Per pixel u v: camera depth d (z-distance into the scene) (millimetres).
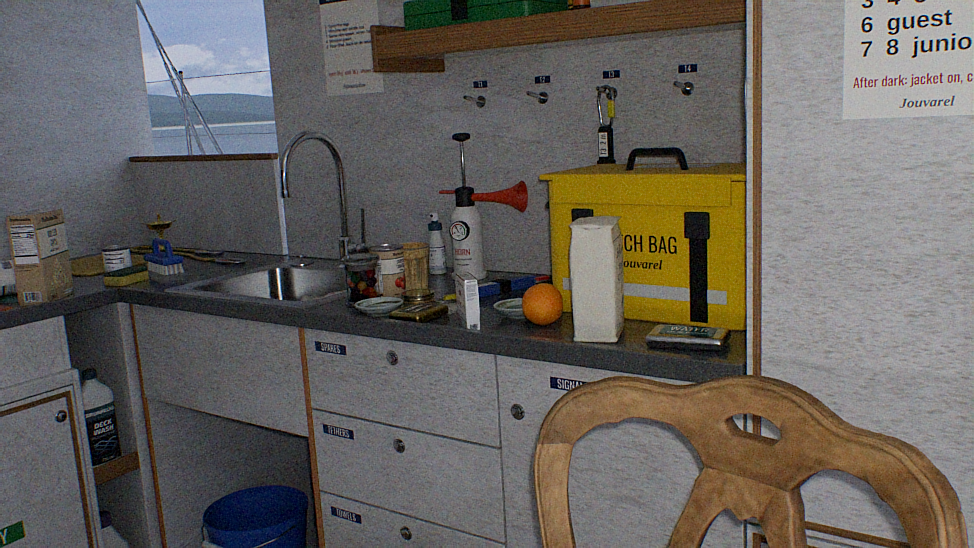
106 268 2277
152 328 2032
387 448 1655
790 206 1138
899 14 1024
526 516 1490
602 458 1379
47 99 2619
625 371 1312
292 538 2165
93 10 2722
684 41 1718
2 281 2091
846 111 1077
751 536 1257
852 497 1162
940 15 1000
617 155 1846
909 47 1025
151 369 2066
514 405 1458
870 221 1085
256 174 2513
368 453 1688
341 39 2231
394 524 1683
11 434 1851
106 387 2098
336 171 2191
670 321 1502
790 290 1159
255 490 2344
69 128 2681
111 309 2117
